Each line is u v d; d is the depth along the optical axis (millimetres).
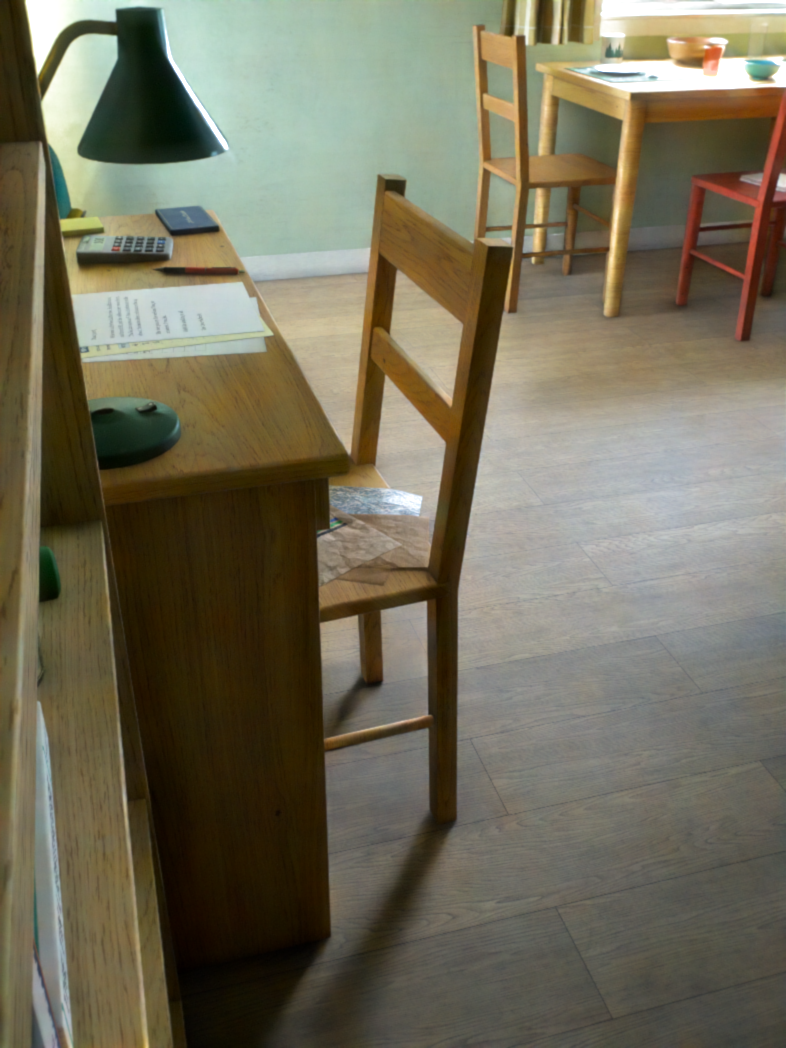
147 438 1041
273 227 3917
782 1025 1319
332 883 1510
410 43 3727
